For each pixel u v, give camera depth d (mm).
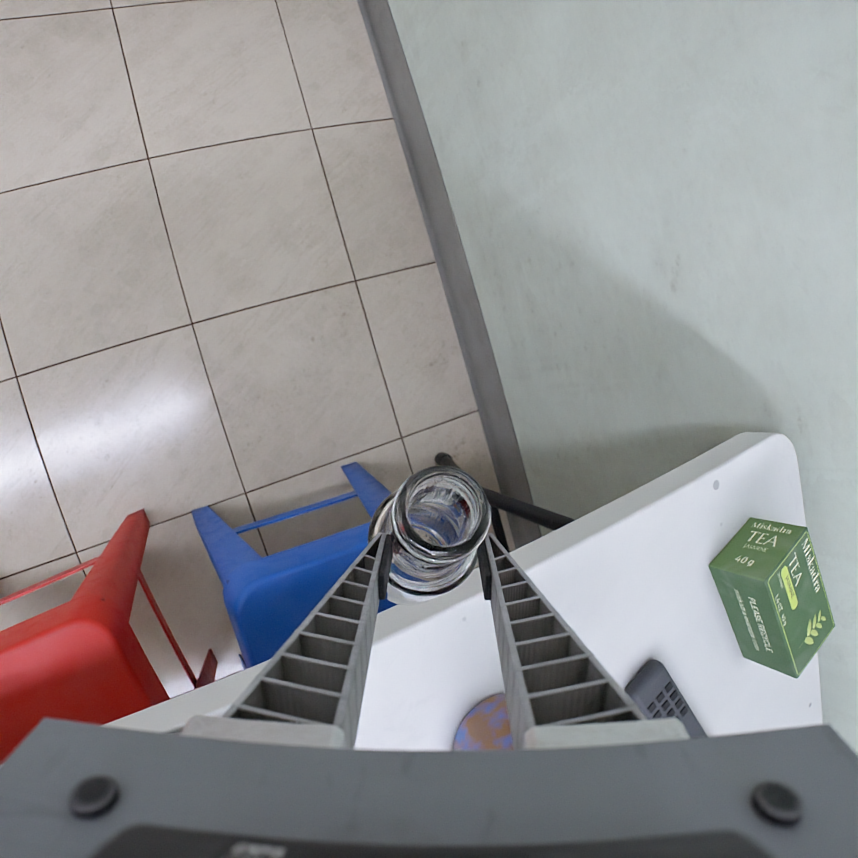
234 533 838
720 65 514
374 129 1138
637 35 587
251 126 1040
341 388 1121
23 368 893
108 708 567
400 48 1053
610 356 830
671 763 69
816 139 458
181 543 1004
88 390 939
